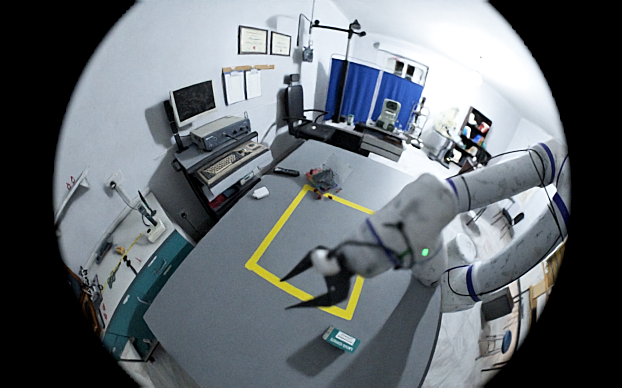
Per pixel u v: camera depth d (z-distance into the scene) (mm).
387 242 186
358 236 219
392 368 266
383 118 1844
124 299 215
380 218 209
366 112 2932
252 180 1337
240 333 368
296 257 638
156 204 663
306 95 2316
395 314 454
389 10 1083
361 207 884
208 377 173
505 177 151
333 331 371
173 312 333
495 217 1946
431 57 2216
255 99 1412
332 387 231
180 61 521
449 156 3039
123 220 500
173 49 408
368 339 385
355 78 2323
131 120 416
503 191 158
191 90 646
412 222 174
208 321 367
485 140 2569
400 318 437
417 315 433
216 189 749
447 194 154
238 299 468
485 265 235
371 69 2207
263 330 396
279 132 2126
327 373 282
